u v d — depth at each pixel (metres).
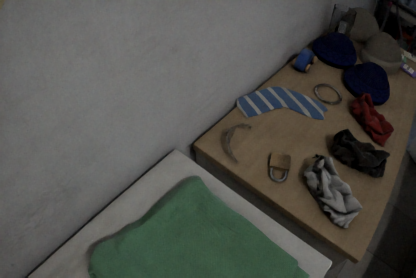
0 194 0.348
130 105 0.501
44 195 0.434
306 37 1.025
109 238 0.533
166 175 0.630
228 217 0.526
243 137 0.751
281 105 0.824
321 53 0.971
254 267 0.484
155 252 0.492
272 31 0.772
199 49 0.566
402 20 2.912
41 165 0.399
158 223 0.524
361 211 0.608
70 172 0.463
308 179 0.637
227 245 0.511
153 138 0.614
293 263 0.472
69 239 0.526
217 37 0.589
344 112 0.819
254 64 0.799
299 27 0.915
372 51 0.944
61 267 0.484
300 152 0.721
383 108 0.840
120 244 0.474
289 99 0.840
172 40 0.490
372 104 0.781
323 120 0.794
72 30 0.323
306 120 0.793
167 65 0.519
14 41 0.261
